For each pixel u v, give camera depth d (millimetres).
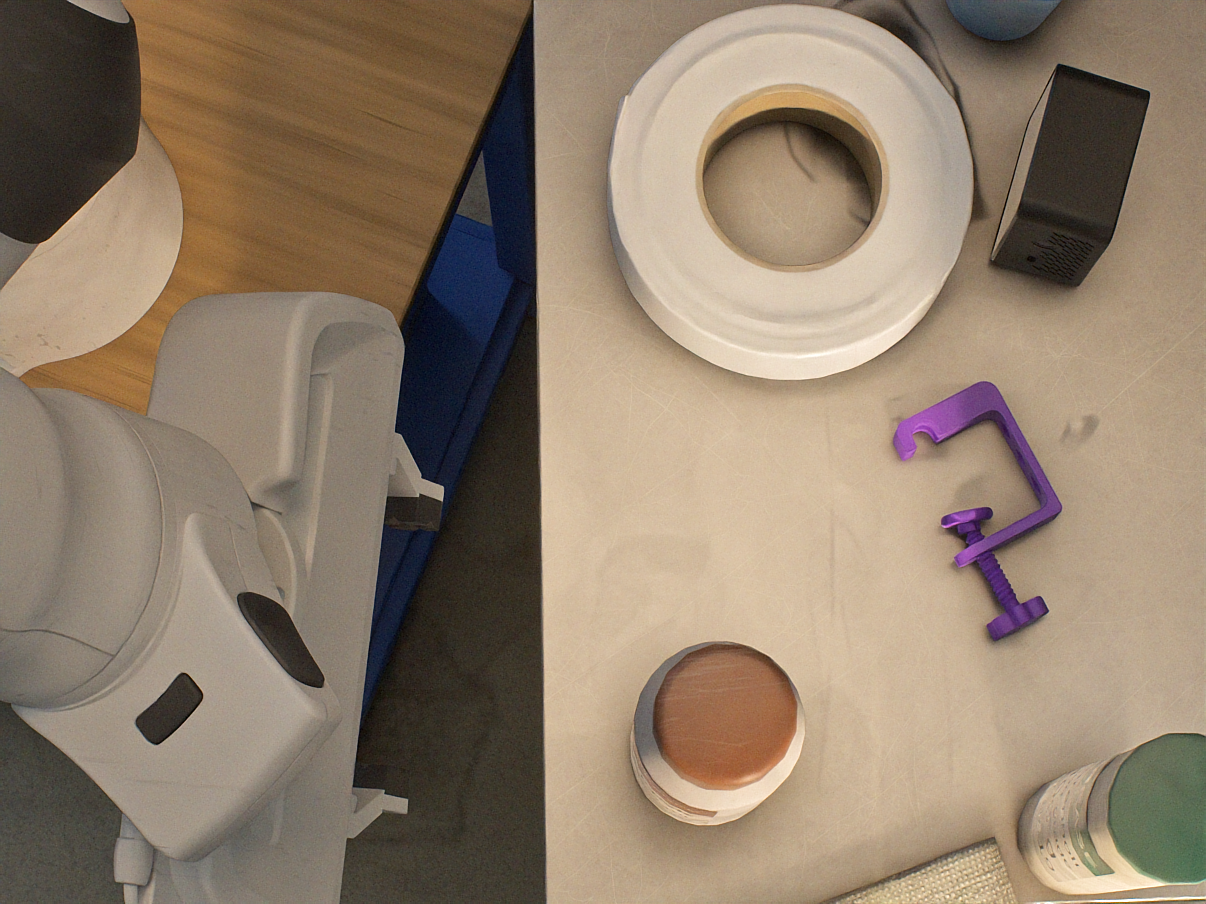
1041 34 1352
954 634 1309
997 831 1296
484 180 2269
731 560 1315
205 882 873
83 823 2194
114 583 797
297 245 1530
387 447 950
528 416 2240
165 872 875
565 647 1310
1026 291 1333
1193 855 1052
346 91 1543
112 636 803
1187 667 1306
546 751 1303
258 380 895
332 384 924
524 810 2194
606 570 1315
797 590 1313
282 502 899
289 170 1536
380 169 1536
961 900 1279
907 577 1313
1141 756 1058
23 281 1416
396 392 955
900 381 1327
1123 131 1246
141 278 1502
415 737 2203
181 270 1528
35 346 1494
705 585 1314
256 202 1534
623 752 1302
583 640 1310
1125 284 1334
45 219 799
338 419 927
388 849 2190
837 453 1322
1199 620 1309
